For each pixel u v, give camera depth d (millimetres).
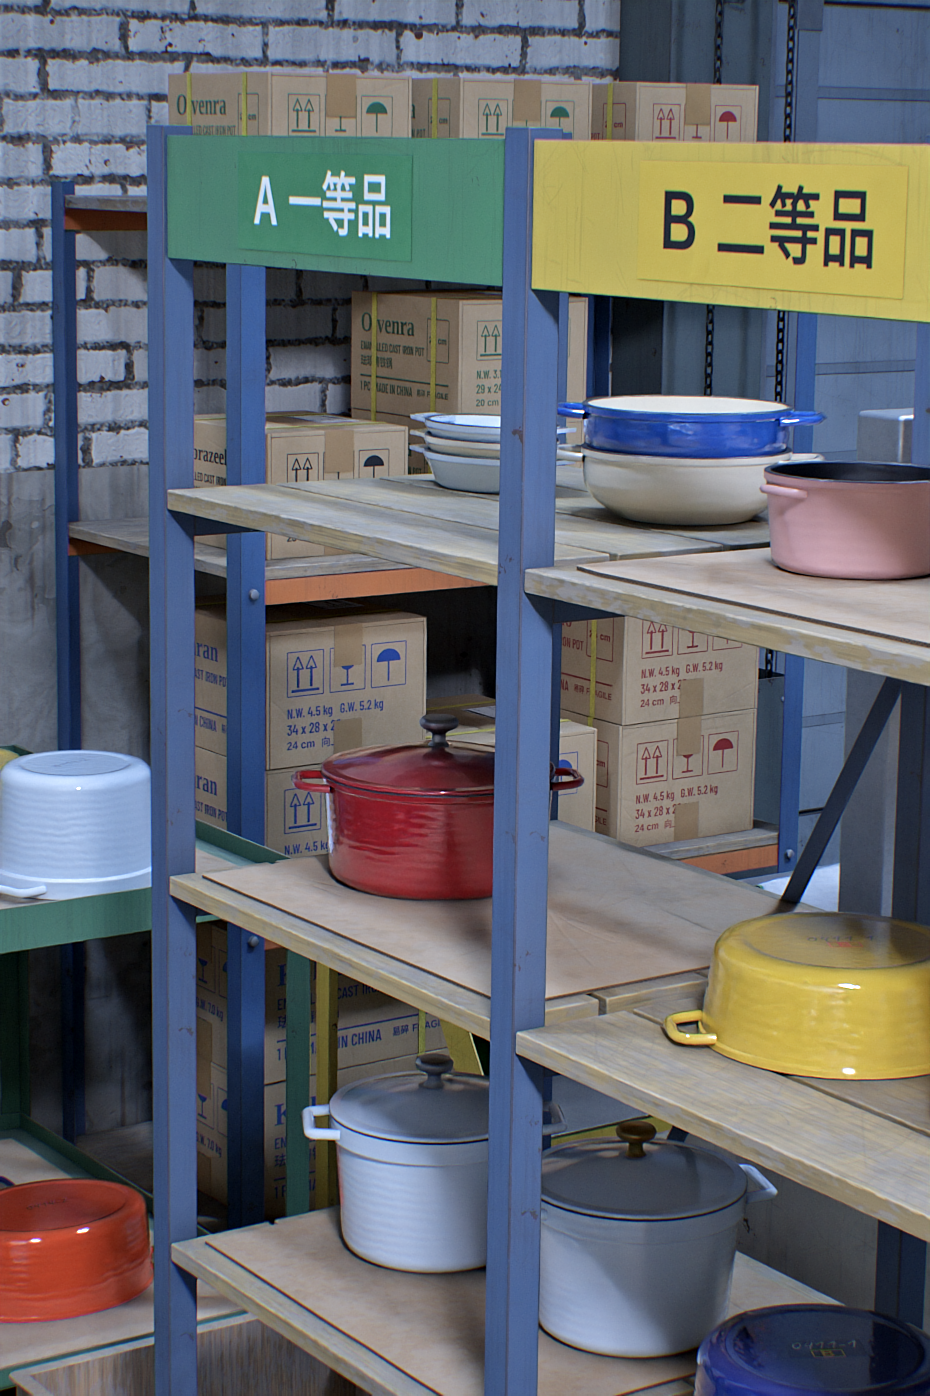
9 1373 3524
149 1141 4629
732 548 2558
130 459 4524
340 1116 2963
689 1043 2414
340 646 4151
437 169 2438
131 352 4494
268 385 4643
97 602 4528
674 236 2182
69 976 4567
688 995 2616
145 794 3589
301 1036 3683
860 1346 2522
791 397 5157
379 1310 2861
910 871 2714
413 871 2848
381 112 4070
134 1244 3789
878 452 3040
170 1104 3011
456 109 4152
